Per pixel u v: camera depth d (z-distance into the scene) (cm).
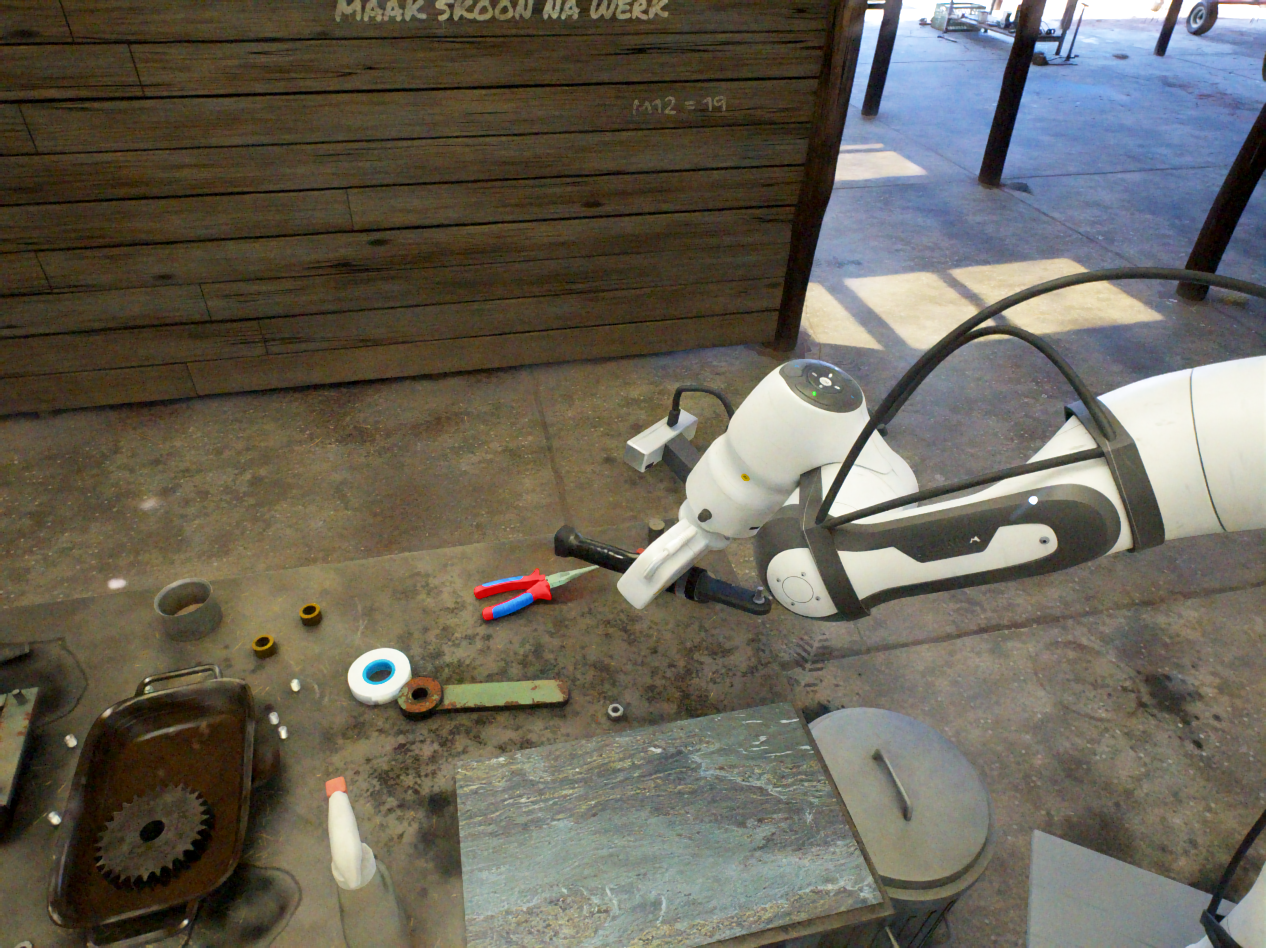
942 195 540.0
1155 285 431.2
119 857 89.9
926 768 144.9
